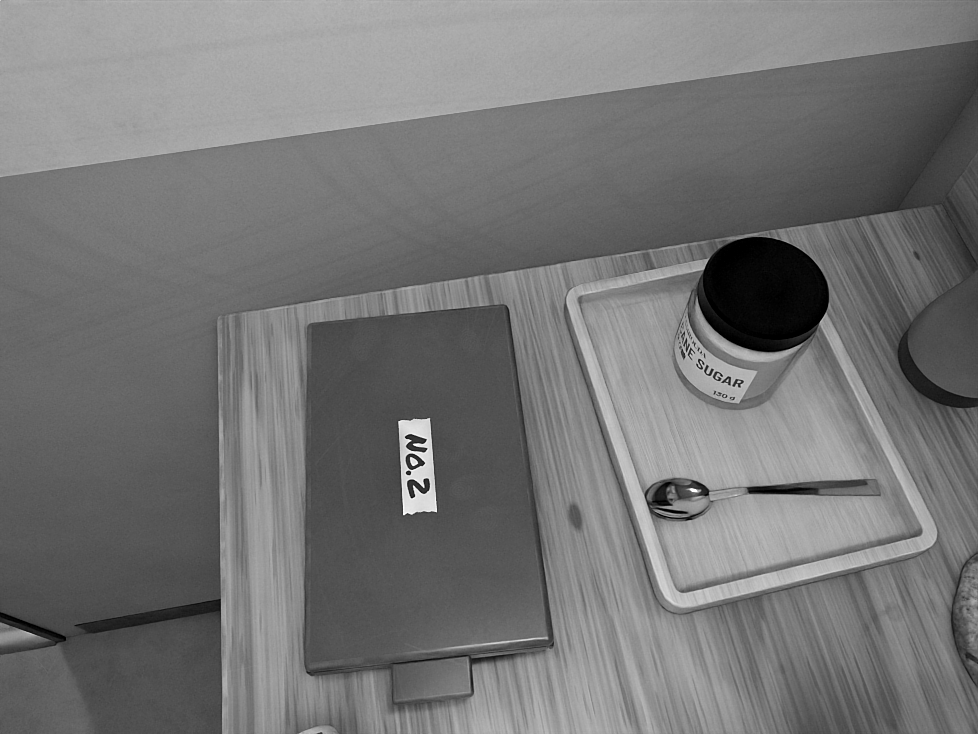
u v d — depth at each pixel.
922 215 0.534
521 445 0.395
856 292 0.506
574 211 0.544
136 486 0.805
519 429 0.400
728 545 0.424
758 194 0.563
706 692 0.395
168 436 0.724
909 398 0.470
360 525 0.377
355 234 0.525
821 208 0.591
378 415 0.405
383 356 0.421
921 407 0.467
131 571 1.026
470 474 0.388
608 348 0.483
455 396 0.409
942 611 0.411
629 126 0.482
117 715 1.183
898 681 0.395
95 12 0.360
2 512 0.804
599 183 0.523
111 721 1.180
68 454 0.721
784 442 0.451
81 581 1.026
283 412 0.473
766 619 0.411
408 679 0.349
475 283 0.514
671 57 0.441
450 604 0.359
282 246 0.523
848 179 0.566
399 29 0.396
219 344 0.496
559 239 0.569
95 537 0.904
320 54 0.400
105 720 1.180
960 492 0.441
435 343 0.424
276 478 0.453
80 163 0.434
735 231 0.598
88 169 0.438
